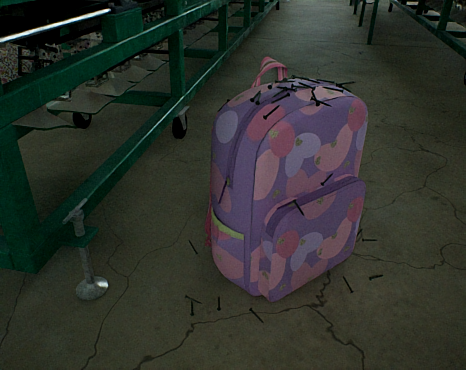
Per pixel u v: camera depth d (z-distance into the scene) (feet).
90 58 2.702
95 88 4.444
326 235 2.712
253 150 2.214
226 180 2.417
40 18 3.368
